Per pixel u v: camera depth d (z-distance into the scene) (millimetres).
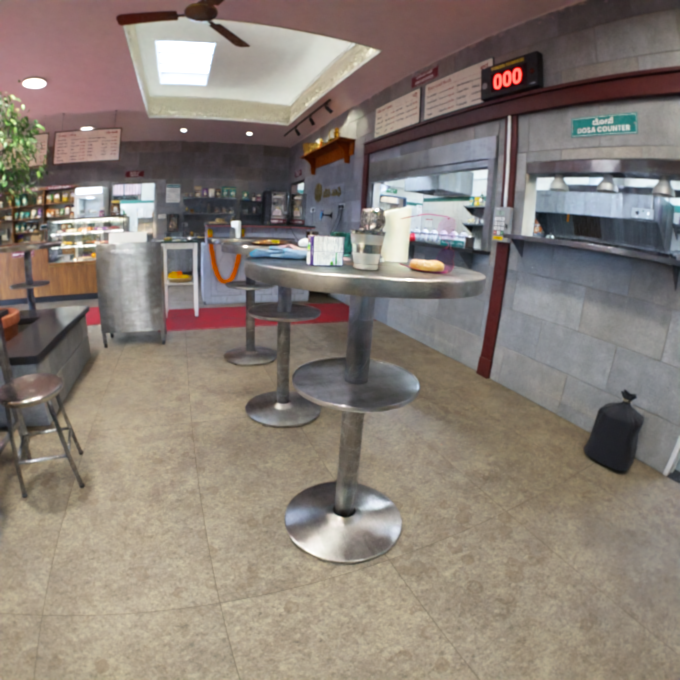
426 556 1177
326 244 865
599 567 1017
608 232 3980
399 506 1449
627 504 1335
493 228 2652
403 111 3649
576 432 2036
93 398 2107
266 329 3927
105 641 700
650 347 1630
